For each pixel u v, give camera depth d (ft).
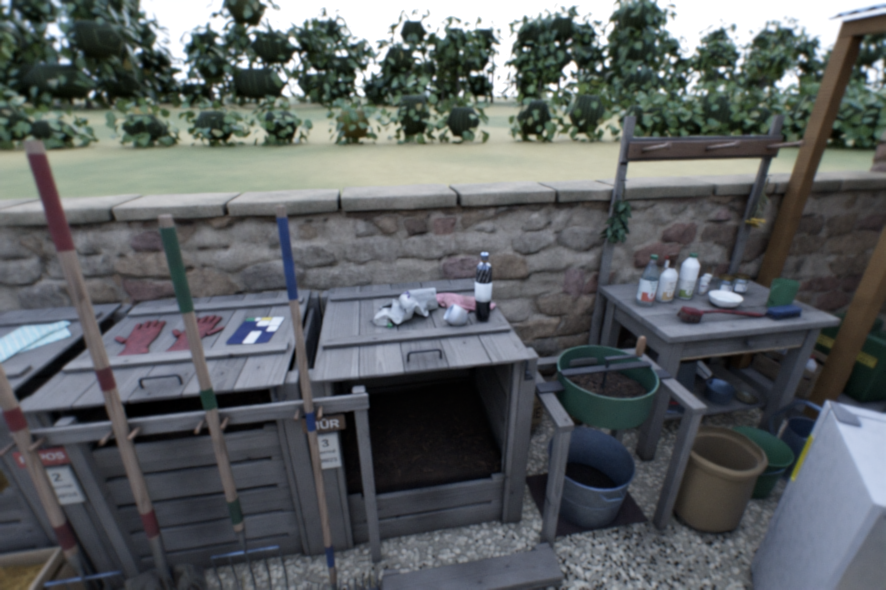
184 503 5.113
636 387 5.800
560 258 7.857
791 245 8.687
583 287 8.197
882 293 6.682
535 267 7.801
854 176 8.394
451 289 6.714
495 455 6.396
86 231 6.276
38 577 4.513
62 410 4.482
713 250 8.340
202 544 5.432
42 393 4.352
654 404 6.850
